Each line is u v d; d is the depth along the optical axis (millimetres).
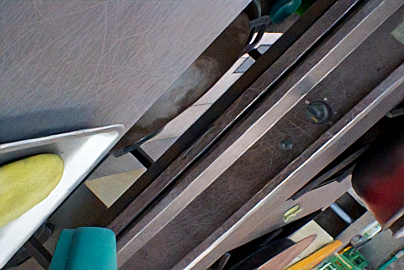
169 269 1922
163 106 2288
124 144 2224
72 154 627
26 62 464
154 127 2275
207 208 1850
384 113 1750
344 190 2510
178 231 1896
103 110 598
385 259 4595
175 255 1909
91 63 519
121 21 496
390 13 1590
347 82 1654
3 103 489
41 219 669
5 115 504
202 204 1855
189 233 1882
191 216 1873
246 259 2236
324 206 2536
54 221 3219
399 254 4507
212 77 2257
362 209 4617
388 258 4586
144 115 2275
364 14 1569
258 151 1770
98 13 469
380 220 2012
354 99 1652
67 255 170
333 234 4721
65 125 577
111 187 3211
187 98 2287
